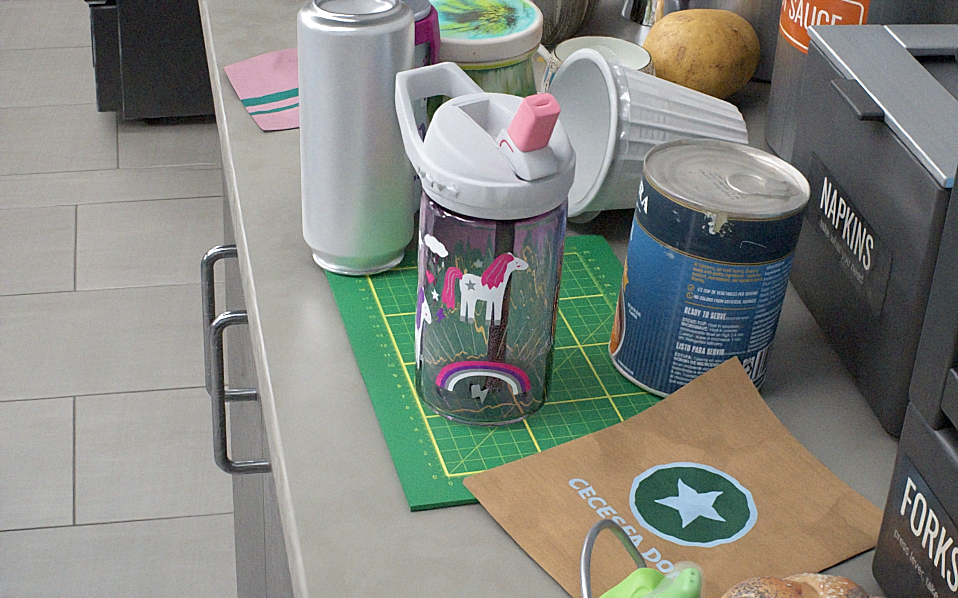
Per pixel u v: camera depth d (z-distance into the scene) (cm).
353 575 74.0
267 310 93.1
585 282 96.9
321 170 92.9
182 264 278.5
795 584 70.8
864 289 86.6
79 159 310.8
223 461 118.4
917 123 81.8
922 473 69.0
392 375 87.5
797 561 76.0
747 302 83.8
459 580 74.1
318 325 92.0
